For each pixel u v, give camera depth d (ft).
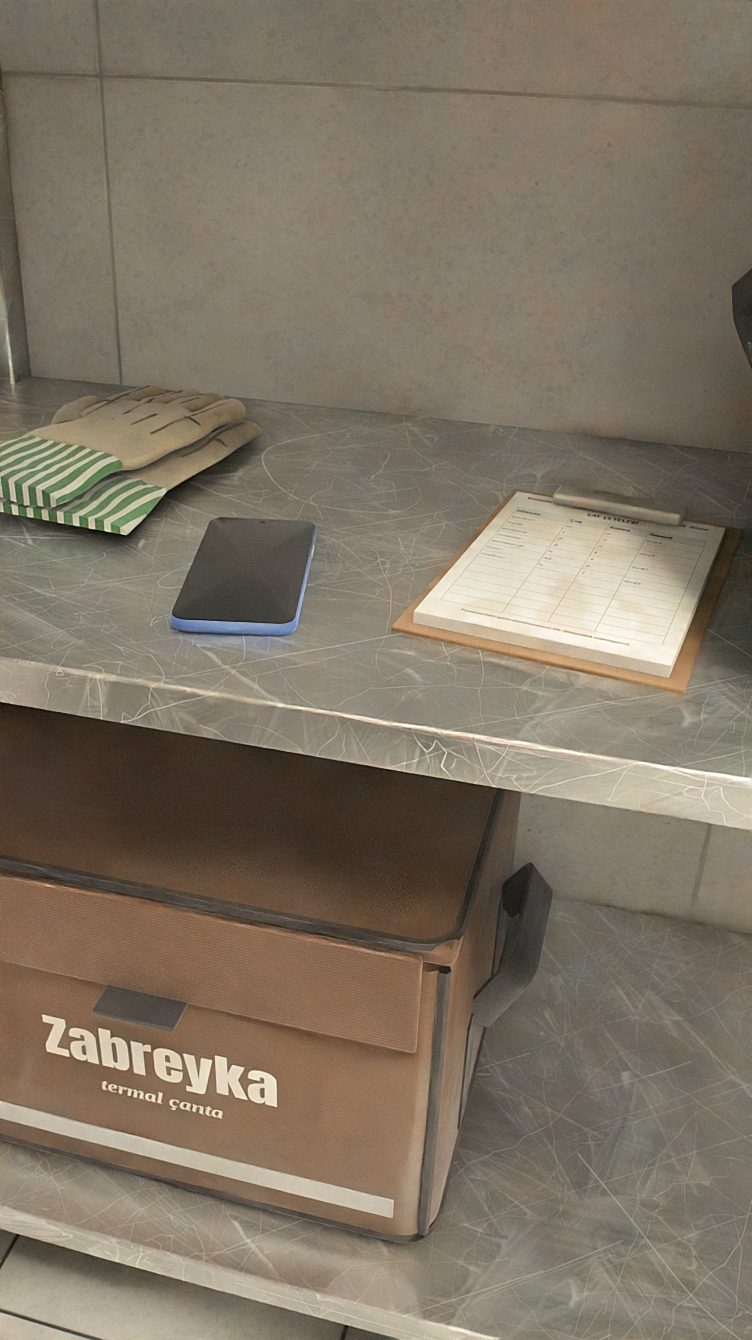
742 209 2.989
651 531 2.632
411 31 2.990
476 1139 3.224
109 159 3.342
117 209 3.406
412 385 3.431
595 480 3.001
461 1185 3.096
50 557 2.516
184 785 2.927
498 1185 3.098
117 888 2.598
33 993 2.845
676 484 2.994
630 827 3.951
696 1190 3.095
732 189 2.973
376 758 2.029
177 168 3.306
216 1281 2.900
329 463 3.054
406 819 2.832
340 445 3.177
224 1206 3.022
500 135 3.054
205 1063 2.801
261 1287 2.863
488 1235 2.969
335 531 2.674
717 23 2.809
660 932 3.964
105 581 2.422
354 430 3.287
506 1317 2.779
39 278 3.568
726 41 2.822
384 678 2.112
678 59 2.867
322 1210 2.958
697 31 2.828
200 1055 2.794
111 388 3.574
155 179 3.337
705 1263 2.910
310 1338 3.186
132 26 3.155
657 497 2.912
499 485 2.951
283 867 2.665
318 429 3.287
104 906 2.597
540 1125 3.270
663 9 2.825
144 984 2.683
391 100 3.081
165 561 2.513
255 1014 2.636
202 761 3.019
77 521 2.586
